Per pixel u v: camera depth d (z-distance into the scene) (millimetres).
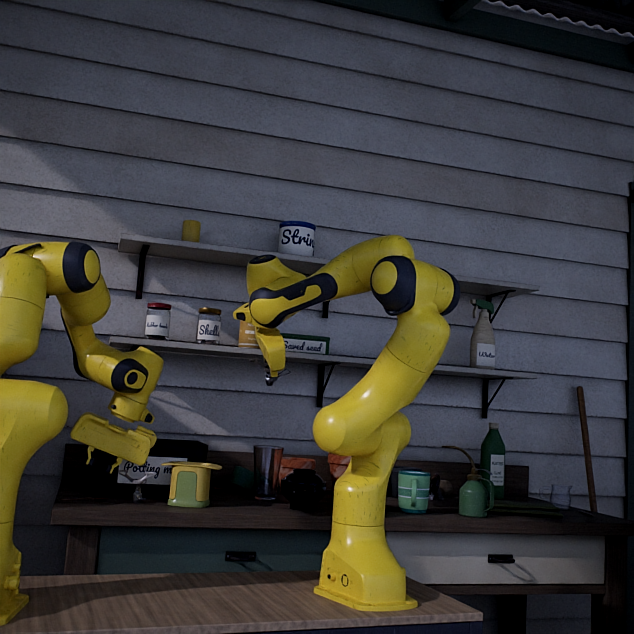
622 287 2956
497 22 2870
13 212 2325
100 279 1625
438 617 1397
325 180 2632
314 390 2545
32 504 2258
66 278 1450
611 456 2856
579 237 2925
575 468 2816
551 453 2798
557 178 2914
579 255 2908
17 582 1250
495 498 2513
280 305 1701
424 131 2776
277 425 2498
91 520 1697
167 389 2414
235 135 2565
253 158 2568
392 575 1442
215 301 2489
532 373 2551
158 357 1873
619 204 2997
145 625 1211
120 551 1751
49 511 2268
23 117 2363
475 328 2609
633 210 2991
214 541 1816
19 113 2362
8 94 2363
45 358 2310
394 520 1906
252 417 2478
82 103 2419
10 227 2314
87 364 1807
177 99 2513
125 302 2401
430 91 2801
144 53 2495
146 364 1845
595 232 2952
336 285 1626
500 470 2531
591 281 2918
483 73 2872
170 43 2529
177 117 2500
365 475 1542
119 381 1770
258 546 1845
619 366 2913
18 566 1277
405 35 2783
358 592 1428
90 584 1450
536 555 2063
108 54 2457
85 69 2439
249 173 2553
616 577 2122
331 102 2668
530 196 2877
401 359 1469
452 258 2755
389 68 2751
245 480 2236
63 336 2338
